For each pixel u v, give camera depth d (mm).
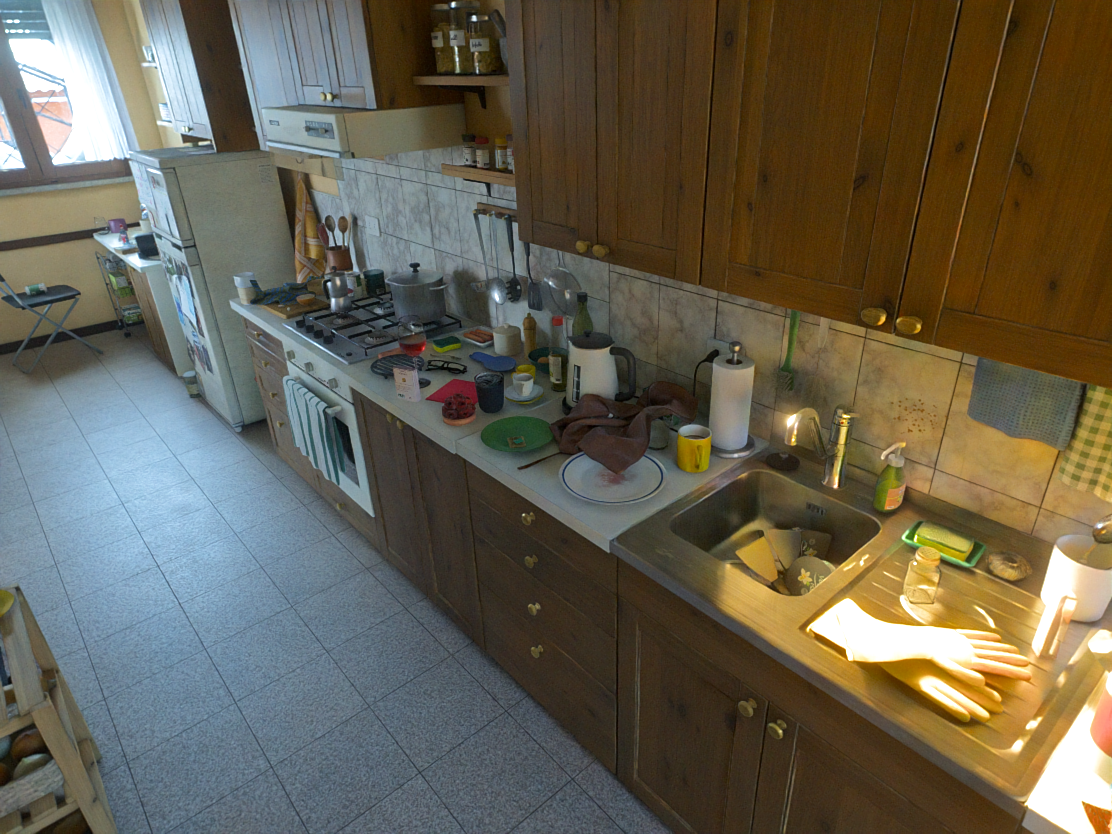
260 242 3682
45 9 4587
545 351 2364
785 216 1236
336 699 2276
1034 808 962
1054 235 949
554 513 1648
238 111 3394
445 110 2347
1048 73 899
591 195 1580
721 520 1721
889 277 1130
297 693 2304
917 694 1140
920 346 1467
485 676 2336
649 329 2052
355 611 2633
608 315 2167
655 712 1651
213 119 3337
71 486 3500
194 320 3729
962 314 1066
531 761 2052
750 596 1343
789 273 1267
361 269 3411
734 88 1230
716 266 1381
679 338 1973
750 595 1345
